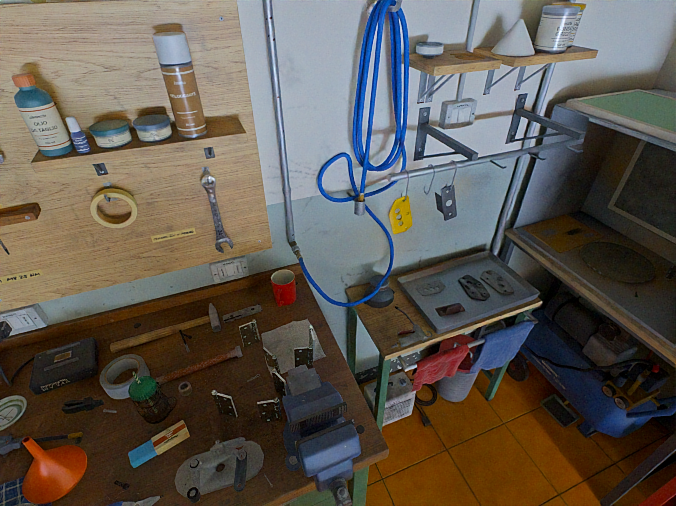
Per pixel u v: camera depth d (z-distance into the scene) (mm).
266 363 1064
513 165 1495
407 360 2061
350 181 1233
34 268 993
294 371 939
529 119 1293
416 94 1154
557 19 1008
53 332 1131
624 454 1716
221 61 882
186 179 1009
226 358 1058
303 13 914
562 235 1610
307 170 1163
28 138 827
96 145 824
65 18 739
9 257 954
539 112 1341
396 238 1482
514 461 1695
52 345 1120
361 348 1828
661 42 1414
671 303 1291
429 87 1151
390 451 1734
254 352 1094
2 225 861
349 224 1351
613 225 1650
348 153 1183
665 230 1442
